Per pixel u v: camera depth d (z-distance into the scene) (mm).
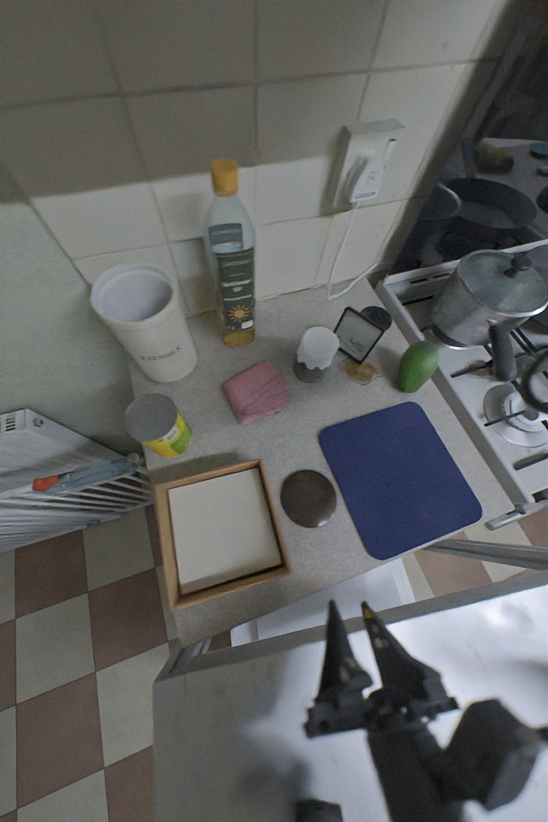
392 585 958
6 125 260
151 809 902
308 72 294
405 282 617
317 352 423
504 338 438
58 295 434
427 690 227
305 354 432
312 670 328
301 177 387
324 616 915
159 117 288
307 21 263
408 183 449
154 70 259
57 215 335
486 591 393
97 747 952
